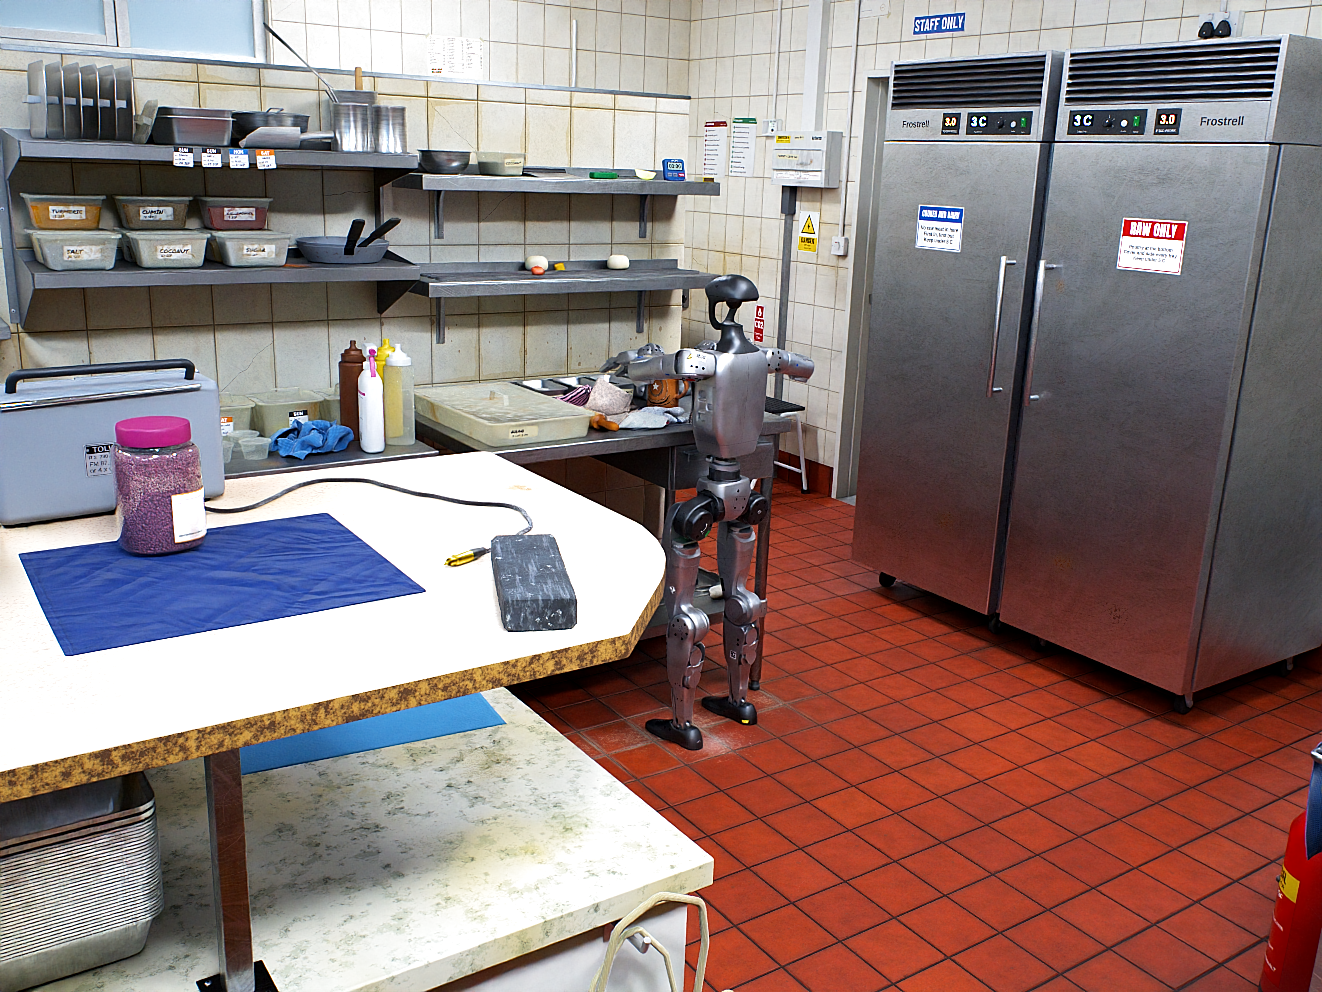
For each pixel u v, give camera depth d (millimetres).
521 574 1145
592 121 3631
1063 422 3786
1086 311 3666
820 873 2803
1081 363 3704
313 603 1134
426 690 988
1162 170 3401
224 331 3170
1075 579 3820
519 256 3602
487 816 1380
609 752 3342
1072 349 3725
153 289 3047
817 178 5695
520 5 5969
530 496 1526
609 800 1424
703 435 3207
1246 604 3643
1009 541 4026
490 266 3546
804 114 5791
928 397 4255
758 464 3530
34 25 4914
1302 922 2292
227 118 2772
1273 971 2361
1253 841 3008
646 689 3751
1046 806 3139
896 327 4344
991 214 3924
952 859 2880
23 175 2827
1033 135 3755
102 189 2928
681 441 3334
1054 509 3856
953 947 2551
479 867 1280
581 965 1267
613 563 1282
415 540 1335
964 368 4099
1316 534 3787
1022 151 3792
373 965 1119
